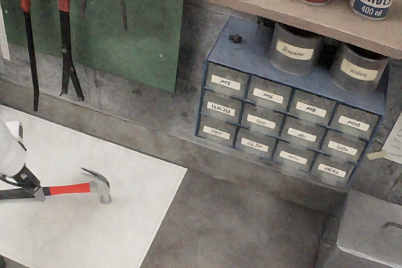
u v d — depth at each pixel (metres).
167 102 1.258
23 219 1.228
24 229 1.210
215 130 1.037
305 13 0.777
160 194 1.327
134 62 1.154
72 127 1.453
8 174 1.045
